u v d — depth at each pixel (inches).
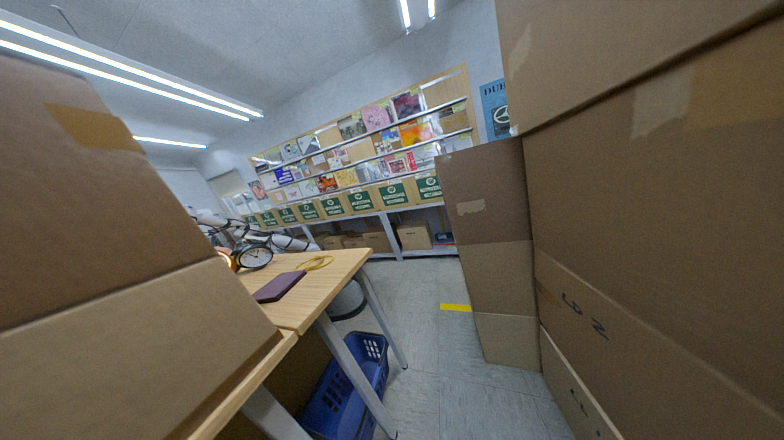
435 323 33.68
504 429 18.39
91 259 5.23
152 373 5.72
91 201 5.47
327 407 21.28
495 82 52.57
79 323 4.84
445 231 76.77
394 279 52.93
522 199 15.15
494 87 53.09
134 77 39.19
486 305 20.94
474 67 52.70
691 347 5.85
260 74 57.99
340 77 65.27
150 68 39.61
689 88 4.43
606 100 6.47
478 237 17.65
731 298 4.66
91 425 4.67
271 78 60.72
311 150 79.46
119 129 6.29
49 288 4.60
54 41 29.83
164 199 6.91
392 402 22.75
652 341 7.10
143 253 6.12
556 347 16.10
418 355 28.18
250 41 46.44
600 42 5.63
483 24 48.53
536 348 21.16
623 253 7.37
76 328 4.79
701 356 5.64
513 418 19.03
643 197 6.09
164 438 5.57
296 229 107.91
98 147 5.80
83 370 4.75
